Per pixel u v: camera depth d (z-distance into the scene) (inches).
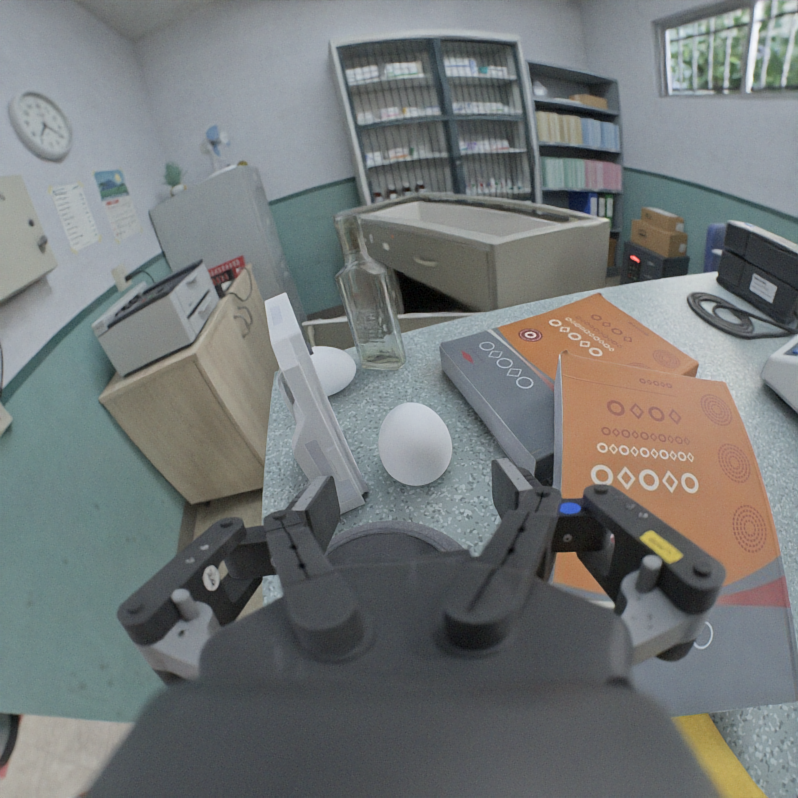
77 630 16.22
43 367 22.57
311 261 86.43
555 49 50.85
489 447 9.26
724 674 2.15
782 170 23.16
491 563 2.31
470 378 10.02
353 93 56.65
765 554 3.15
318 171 70.48
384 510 8.34
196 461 44.27
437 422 7.82
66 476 23.72
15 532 13.93
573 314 11.88
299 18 38.52
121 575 27.20
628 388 6.97
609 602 3.92
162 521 40.77
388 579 2.61
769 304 10.81
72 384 27.85
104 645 18.58
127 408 35.29
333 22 41.42
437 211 60.59
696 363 8.45
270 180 68.57
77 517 23.56
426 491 8.57
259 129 58.29
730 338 10.56
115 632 21.27
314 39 44.08
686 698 2.20
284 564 2.54
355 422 11.02
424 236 36.11
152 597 2.06
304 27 40.82
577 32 45.56
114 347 31.25
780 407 6.94
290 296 78.26
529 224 42.41
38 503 18.15
